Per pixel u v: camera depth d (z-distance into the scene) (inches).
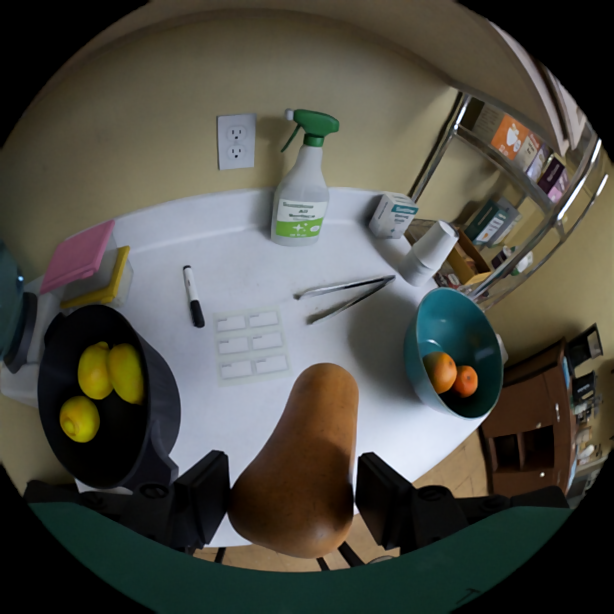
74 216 9.25
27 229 5.70
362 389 12.76
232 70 6.56
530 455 24.40
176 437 9.01
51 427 3.92
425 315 14.43
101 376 7.70
